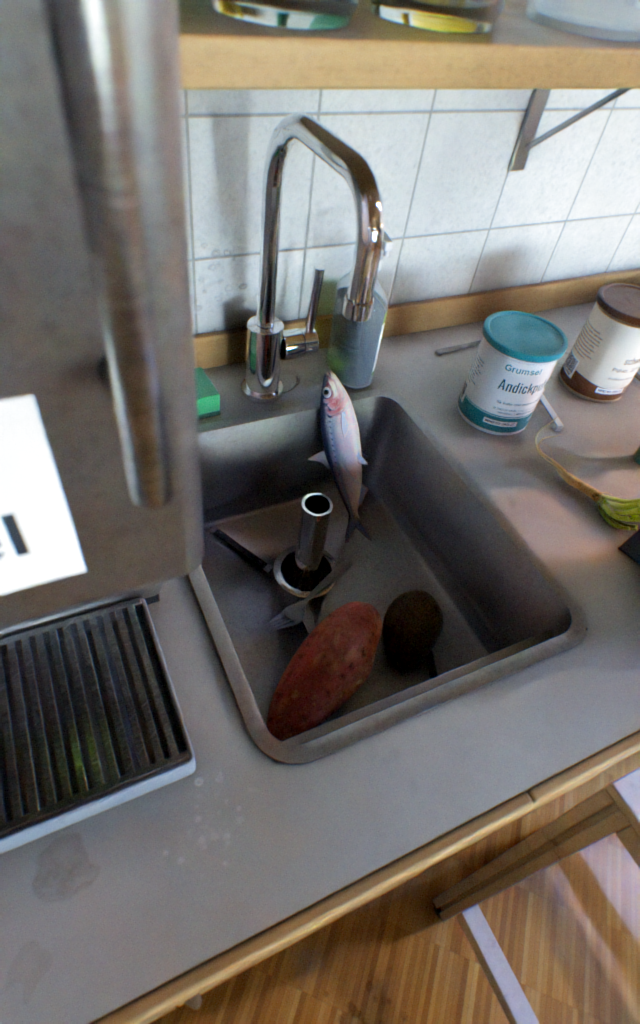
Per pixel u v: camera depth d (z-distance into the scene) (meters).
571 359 0.858
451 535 0.767
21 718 0.448
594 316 0.806
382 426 0.847
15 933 0.388
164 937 0.394
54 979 0.374
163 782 0.446
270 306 0.697
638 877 1.267
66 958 0.382
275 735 0.620
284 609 0.772
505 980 1.012
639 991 1.135
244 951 0.394
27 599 0.241
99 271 0.118
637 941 1.189
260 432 0.766
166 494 0.169
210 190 0.660
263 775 0.469
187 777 0.462
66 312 0.163
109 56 0.092
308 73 0.350
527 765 0.496
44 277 0.154
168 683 0.482
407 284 0.875
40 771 0.449
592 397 0.854
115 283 0.119
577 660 0.568
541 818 1.327
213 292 0.752
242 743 0.484
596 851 1.293
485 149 0.768
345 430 0.763
